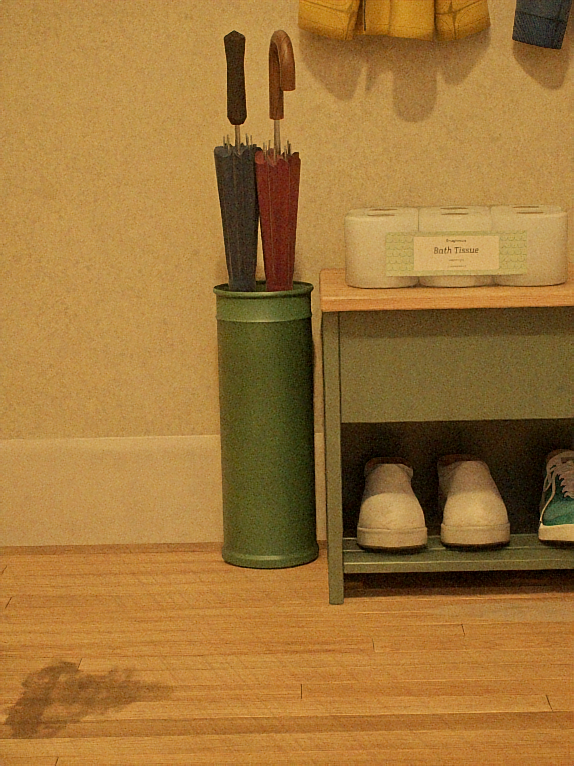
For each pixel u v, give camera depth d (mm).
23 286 2838
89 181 2806
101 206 2813
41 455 2875
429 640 2364
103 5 2758
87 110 2787
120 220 2817
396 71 2770
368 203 2807
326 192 2805
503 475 2837
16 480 2880
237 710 2119
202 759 1969
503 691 2163
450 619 2453
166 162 2800
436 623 2437
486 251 2469
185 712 2117
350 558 2553
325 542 2875
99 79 2778
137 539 2895
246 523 2722
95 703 2153
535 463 2833
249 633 2413
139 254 2826
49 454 2875
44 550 2868
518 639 2359
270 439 2690
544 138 2785
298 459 2714
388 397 2485
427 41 2761
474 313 2462
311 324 2732
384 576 2674
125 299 2839
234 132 2790
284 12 2756
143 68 2774
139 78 2777
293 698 2156
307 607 2525
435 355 2473
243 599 2572
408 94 2776
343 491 2845
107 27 2764
